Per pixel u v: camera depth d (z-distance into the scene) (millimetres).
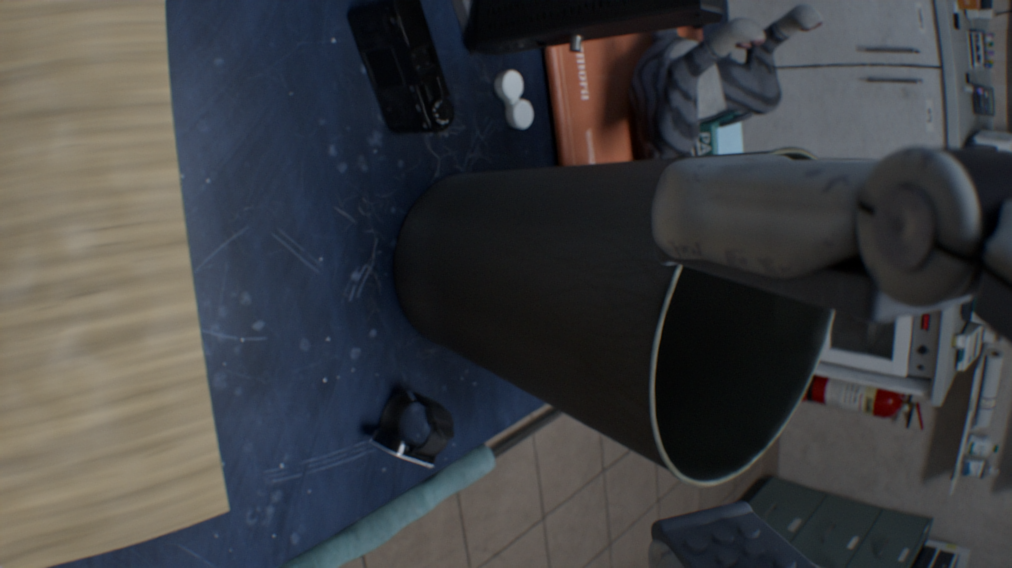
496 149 648
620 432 381
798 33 1924
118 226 409
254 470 512
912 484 2587
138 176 414
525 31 542
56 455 390
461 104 610
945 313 1800
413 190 585
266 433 516
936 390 1870
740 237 66
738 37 584
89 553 406
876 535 2518
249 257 489
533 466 1940
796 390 488
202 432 463
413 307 563
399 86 517
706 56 609
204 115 454
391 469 606
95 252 401
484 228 486
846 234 53
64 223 385
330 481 562
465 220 510
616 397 363
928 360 1982
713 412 492
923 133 1736
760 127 2100
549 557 2049
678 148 643
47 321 383
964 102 1721
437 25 581
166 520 449
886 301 51
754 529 88
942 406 2423
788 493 2934
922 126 1732
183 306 444
